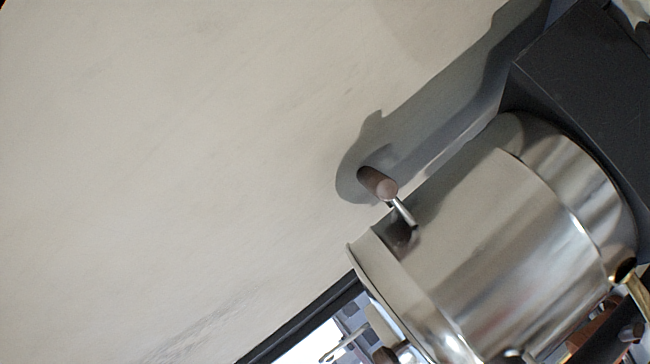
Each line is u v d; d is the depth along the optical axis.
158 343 0.447
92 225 0.221
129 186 0.219
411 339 0.294
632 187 0.273
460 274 0.301
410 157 0.512
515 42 0.440
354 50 0.261
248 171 0.293
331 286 0.849
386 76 0.314
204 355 0.629
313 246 0.537
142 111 0.186
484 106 0.556
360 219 0.583
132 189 0.223
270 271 0.503
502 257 0.295
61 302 0.252
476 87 0.472
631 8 0.200
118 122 0.180
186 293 0.388
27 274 0.205
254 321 0.656
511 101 0.375
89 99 0.158
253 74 0.219
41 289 0.225
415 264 0.319
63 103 0.149
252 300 0.552
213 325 0.529
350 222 0.562
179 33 0.166
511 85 0.352
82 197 0.198
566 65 0.308
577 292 0.291
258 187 0.321
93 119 0.168
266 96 0.241
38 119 0.144
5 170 0.147
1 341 0.222
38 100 0.138
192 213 0.286
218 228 0.329
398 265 0.324
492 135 0.359
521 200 0.303
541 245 0.290
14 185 0.157
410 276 0.314
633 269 0.300
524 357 0.291
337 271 0.760
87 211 0.209
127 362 0.430
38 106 0.140
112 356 0.388
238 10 0.177
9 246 0.178
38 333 0.256
